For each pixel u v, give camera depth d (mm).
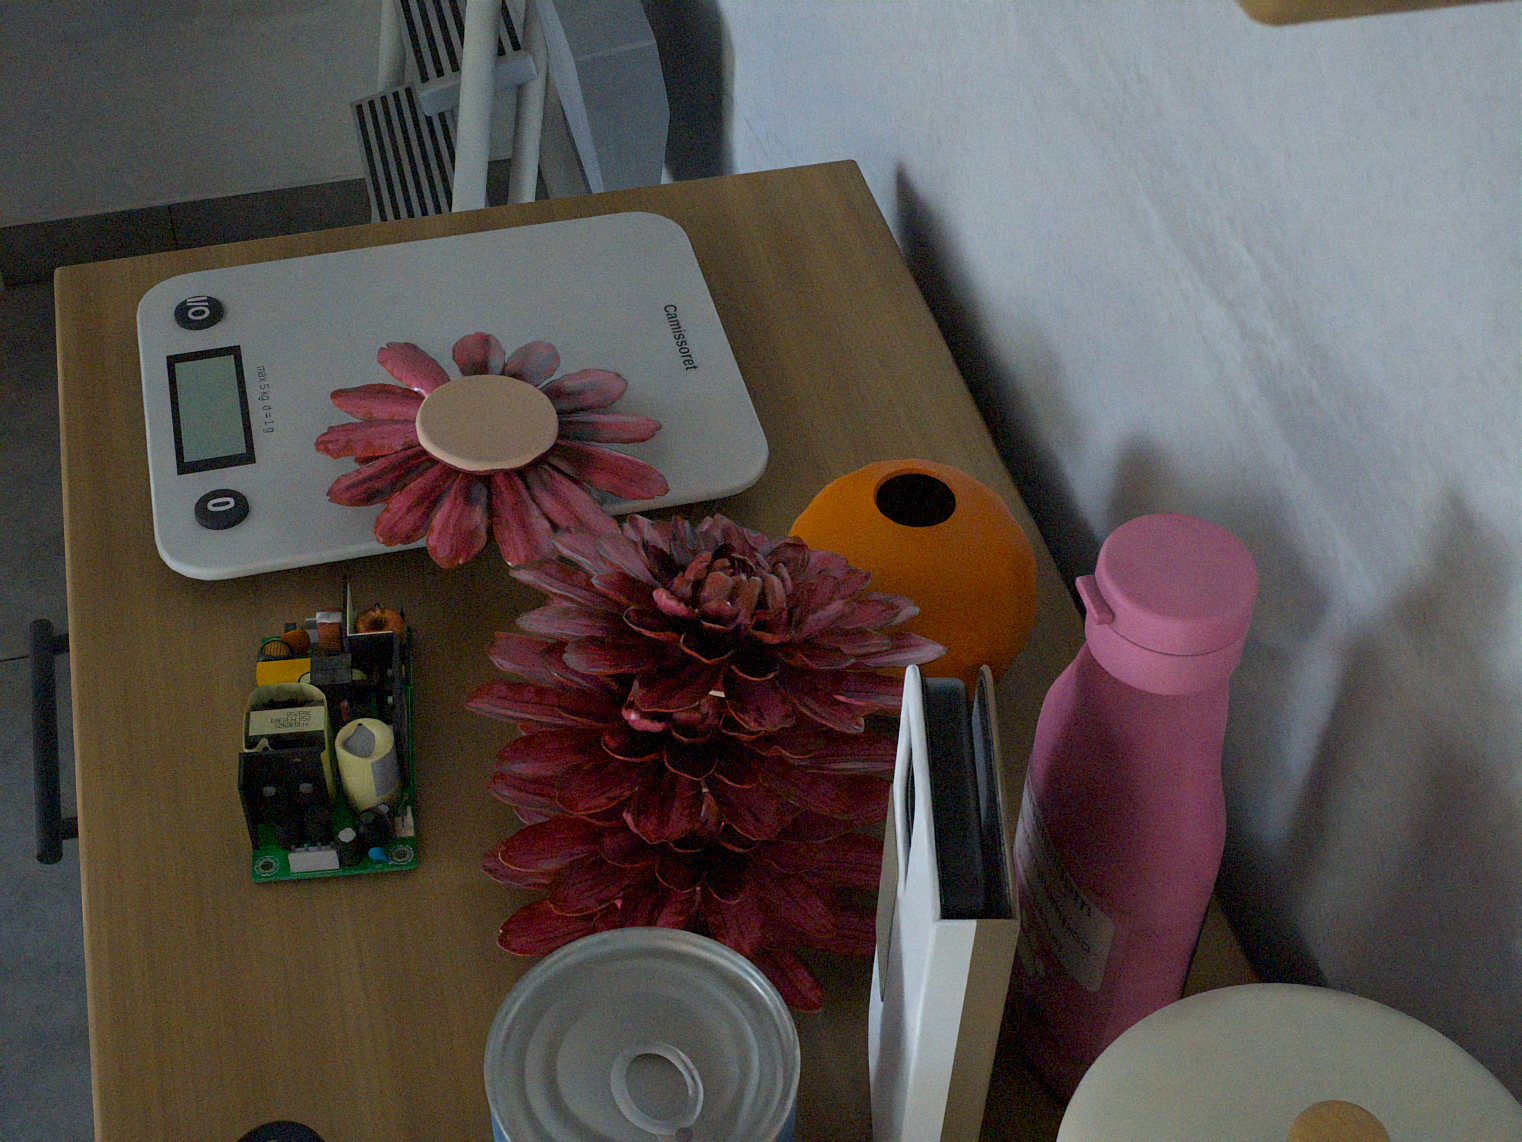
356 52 2052
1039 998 594
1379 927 603
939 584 658
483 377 751
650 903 602
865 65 967
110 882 656
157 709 705
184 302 821
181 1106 602
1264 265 605
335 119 2099
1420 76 505
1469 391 508
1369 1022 464
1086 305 748
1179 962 558
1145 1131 443
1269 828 668
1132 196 691
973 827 471
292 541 735
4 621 1812
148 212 2108
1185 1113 445
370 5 2020
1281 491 619
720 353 810
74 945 1585
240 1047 616
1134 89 674
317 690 672
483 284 837
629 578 592
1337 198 556
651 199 908
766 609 580
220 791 682
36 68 1976
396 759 664
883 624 599
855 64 983
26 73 1977
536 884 645
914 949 486
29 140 2027
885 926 557
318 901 653
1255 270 611
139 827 671
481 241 856
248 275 838
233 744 695
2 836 1654
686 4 1336
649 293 835
